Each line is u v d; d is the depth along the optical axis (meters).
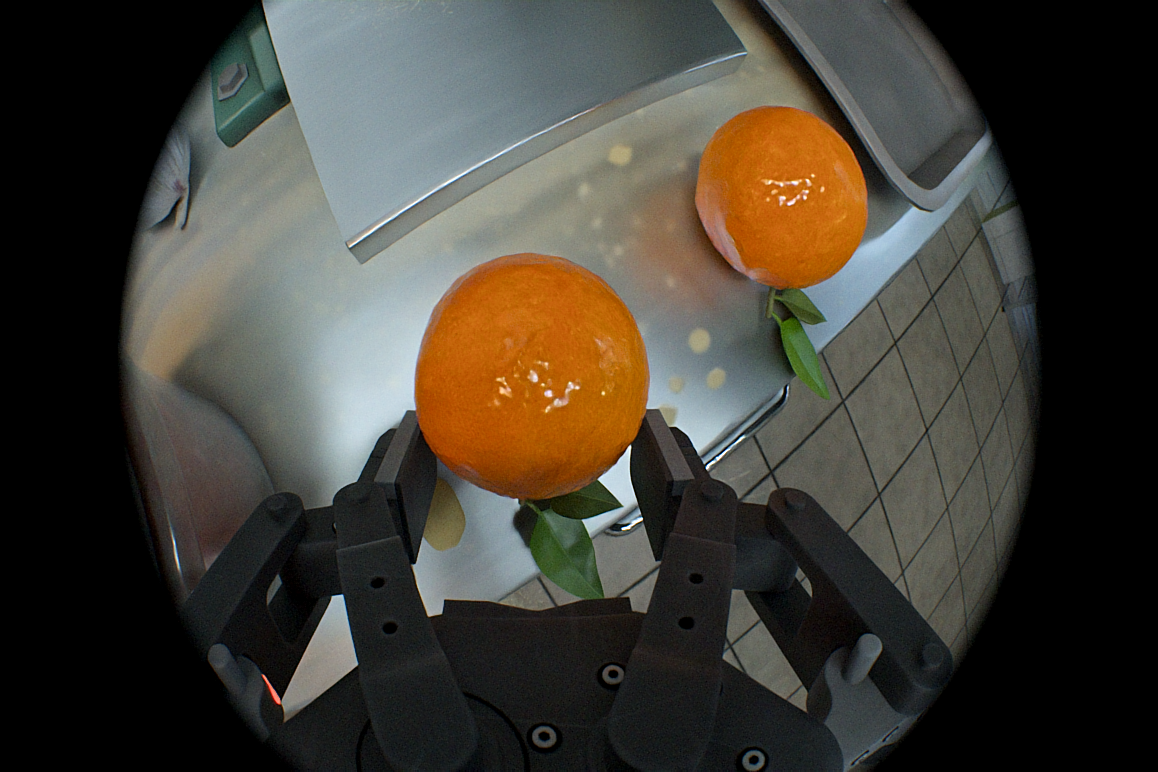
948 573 1.177
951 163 0.185
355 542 0.076
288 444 0.142
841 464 1.135
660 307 0.167
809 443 1.125
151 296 0.135
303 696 0.130
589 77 0.155
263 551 0.069
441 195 0.148
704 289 0.170
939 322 1.260
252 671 0.051
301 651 0.073
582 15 0.156
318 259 0.150
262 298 0.145
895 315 1.221
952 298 1.288
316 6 0.124
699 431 0.164
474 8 0.144
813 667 0.072
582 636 0.064
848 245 0.129
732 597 1.052
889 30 0.219
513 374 0.098
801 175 0.118
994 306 1.349
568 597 0.997
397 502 0.098
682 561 0.071
